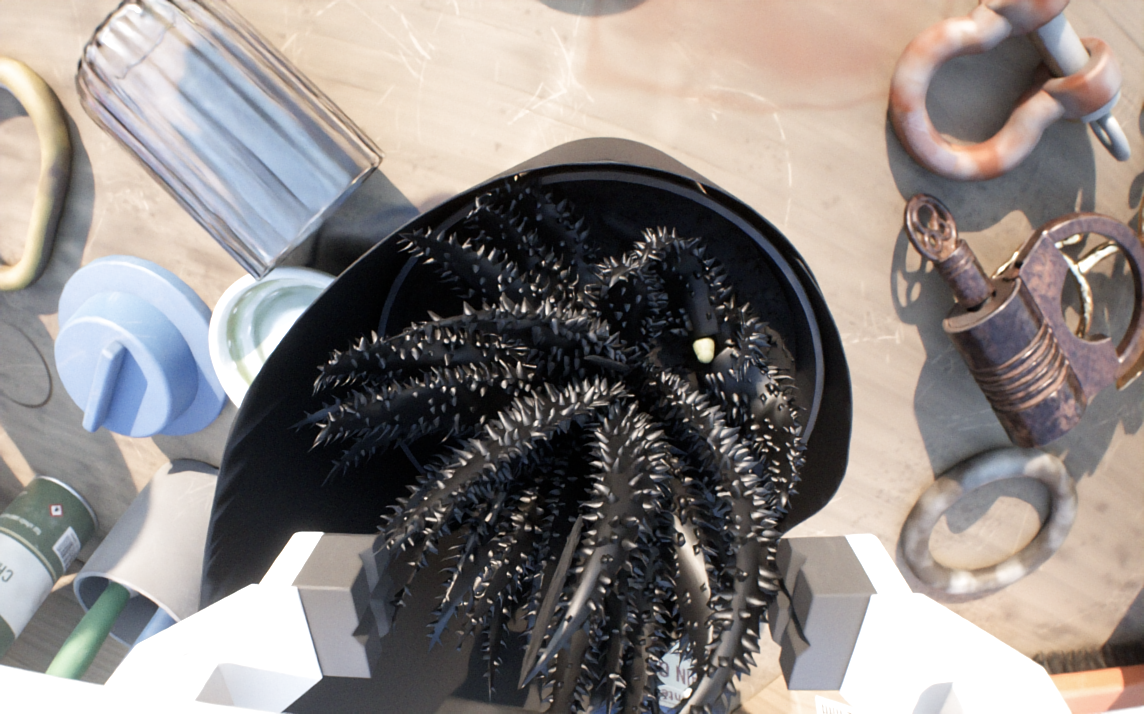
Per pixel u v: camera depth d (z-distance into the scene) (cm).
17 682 6.5
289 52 21.2
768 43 17.0
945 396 23.0
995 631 30.6
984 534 26.7
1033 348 16.7
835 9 15.5
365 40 20.3
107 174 26.3
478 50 19.8
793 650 8.2
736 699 40.7
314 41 20.7
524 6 18.4
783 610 8.9
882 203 19.1
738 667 8.2
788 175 19.7
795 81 17.5
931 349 22.0
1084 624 28.1
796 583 8.6
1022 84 14.4
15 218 29.0
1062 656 29.5
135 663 7.8
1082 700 26.8
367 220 25.3
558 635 9.5
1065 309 18.6
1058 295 16.3
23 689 6.4
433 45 20.0
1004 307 16.7
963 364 21.9
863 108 17.3
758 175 20.1
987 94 15.2
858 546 8.2
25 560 39.2
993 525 26.2
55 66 22.9
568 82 19.8
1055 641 29.7
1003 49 14.0
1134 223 15.2
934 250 18.1
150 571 32.0
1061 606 27.9
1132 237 14.2
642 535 10.4
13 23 21.7
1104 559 25.0
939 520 27.1
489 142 22.0
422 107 21.7
